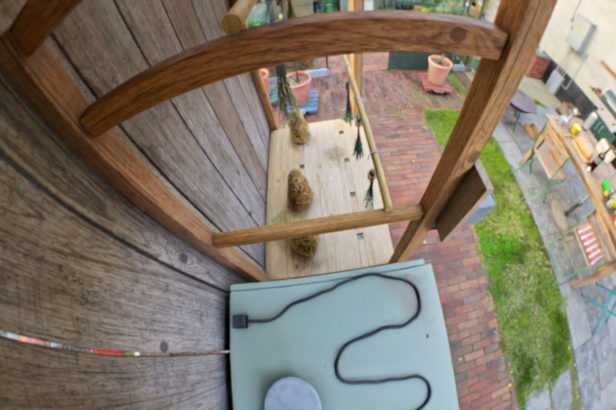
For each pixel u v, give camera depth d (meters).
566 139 1.456
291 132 1.110
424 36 0.150
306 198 0.945
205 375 0.375
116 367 0.182
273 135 1.237
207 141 0.531
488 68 0.183
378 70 3.169
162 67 0.139
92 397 0.130
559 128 1.518
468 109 0.240
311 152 1.153
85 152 0.167
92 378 0.141
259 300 0.502
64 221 0.148
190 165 0.447
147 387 0.223
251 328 0.474
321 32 0.145
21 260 0.087
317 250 0.918
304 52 0.158
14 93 0.065
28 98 0.081
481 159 2.256
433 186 0.384
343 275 0.517
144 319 0.259
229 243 0.450
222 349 0.468
